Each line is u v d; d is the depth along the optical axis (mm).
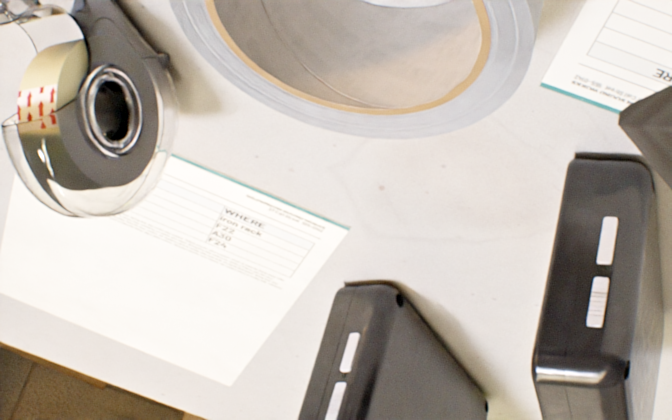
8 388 2476
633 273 400
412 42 386
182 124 489
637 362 409
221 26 360
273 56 376
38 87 407
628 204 414
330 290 570
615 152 431
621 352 383
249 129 479
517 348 570
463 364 597
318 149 478
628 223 409
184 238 564
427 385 558
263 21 377
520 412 626
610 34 381
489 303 542
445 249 514
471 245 507
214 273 585
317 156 482
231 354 657
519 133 437
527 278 516
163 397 739
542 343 390
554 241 414
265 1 380
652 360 462
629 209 413
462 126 370
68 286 641
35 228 596
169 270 595
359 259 540
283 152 486
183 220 550
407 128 378
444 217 495
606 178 423
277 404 700
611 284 396
